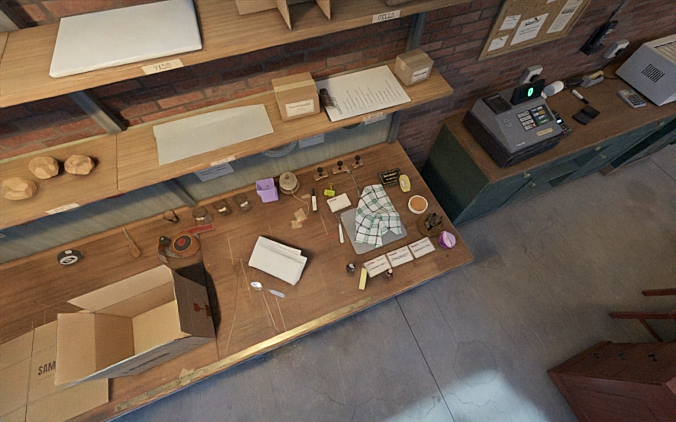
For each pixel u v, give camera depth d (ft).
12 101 1.677
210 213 4.336
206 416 5.464
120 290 2.961
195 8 2.113
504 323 6.321
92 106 2.582
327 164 4.809
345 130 4.379
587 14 4.501
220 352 3.416
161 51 1.796
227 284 3.813
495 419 5.474
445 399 5.625
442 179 6.240
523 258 7.063
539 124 4.621
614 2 4.507
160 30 1.903
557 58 5.228
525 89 4.541
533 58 4.935
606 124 5.312
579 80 5.668
